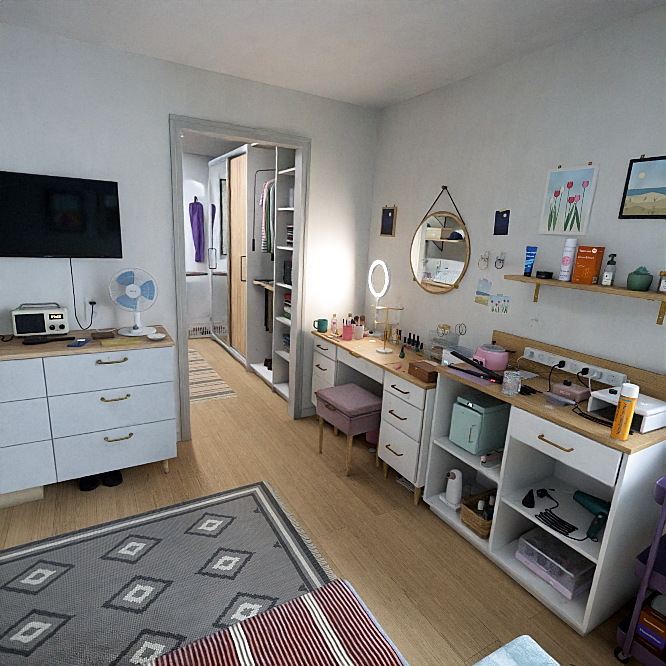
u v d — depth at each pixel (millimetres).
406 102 2909
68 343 2239
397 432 2440
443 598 1806
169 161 2558
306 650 1077
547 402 1778
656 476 1596
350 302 3464
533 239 2162
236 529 2148
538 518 1768
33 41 2126
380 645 1086
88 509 2249
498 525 1963
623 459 1443
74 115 2277
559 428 1615
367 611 1216
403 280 3081
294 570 1908
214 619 1650
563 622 1721
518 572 1868
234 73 2581
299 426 3325
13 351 2060
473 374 2060
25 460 2148
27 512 2202
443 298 2745
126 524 2144
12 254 2192
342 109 3037
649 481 1573
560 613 1736
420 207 2868
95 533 2071
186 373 2908
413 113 2857
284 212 3631
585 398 1800
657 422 1545
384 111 3123
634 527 1606
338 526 2216
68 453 2242
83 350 2156
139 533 2086
